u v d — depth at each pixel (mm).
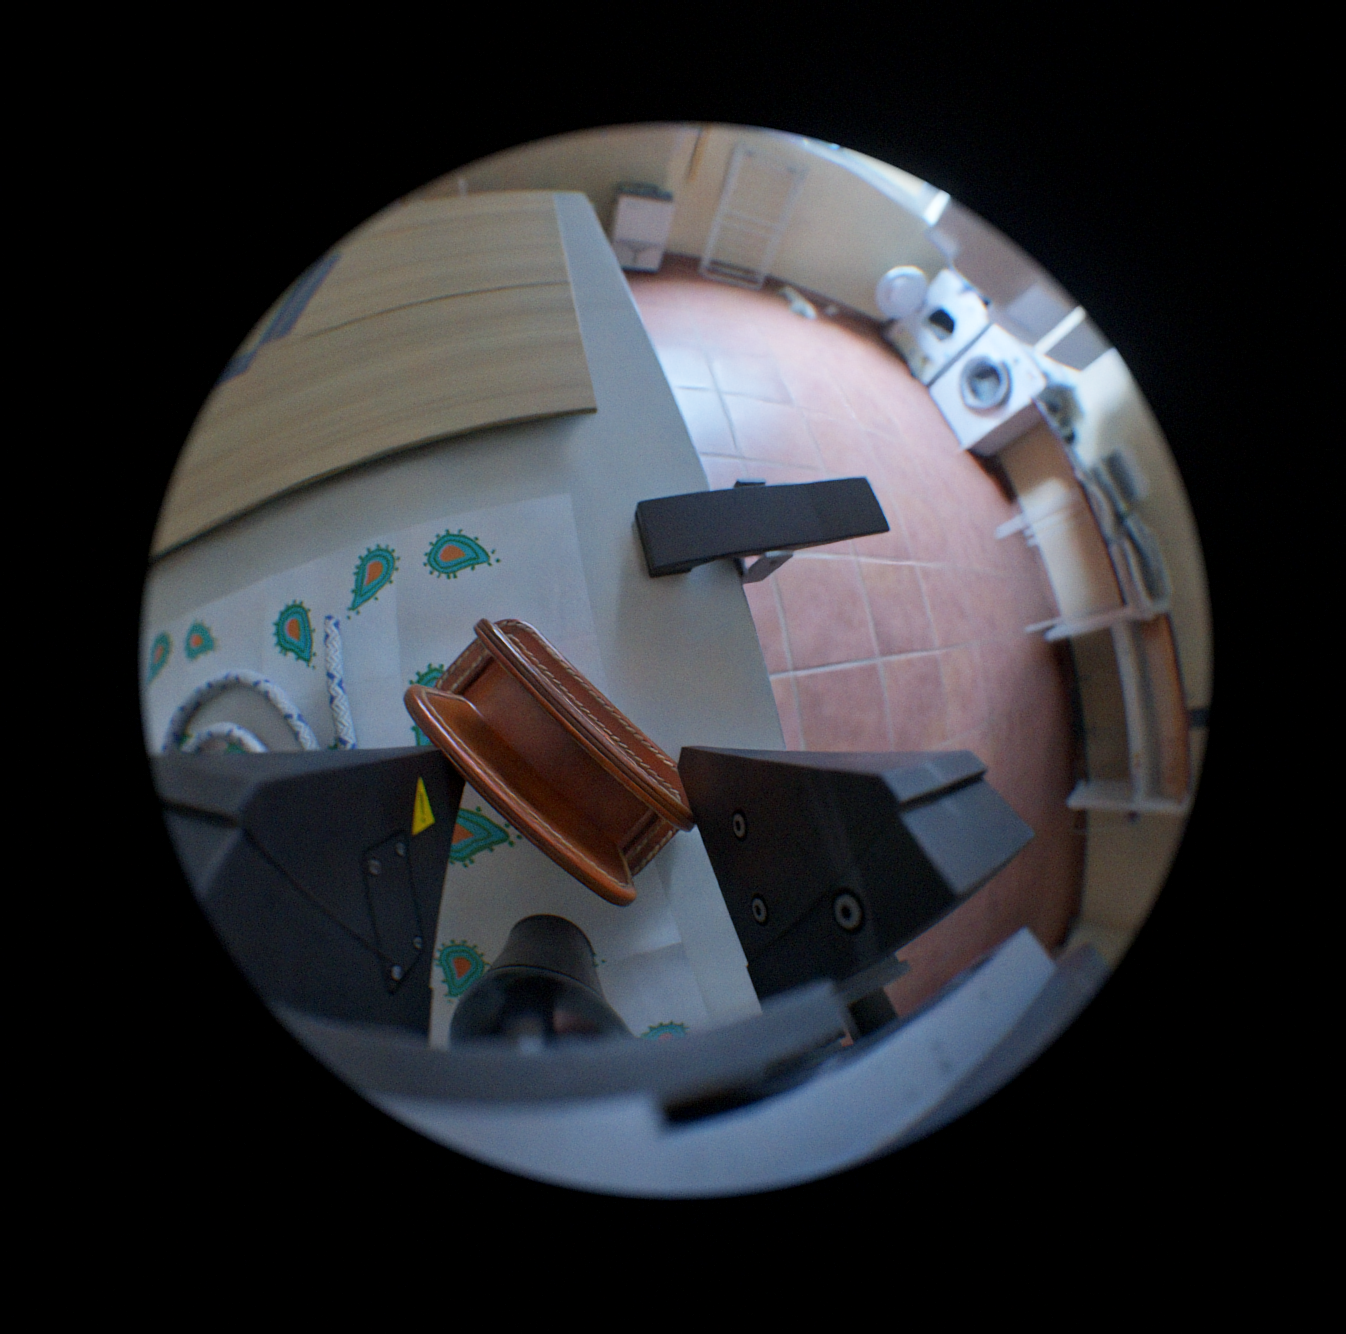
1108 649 1475
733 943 155
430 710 87
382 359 148
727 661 181
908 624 1350
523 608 161
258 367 117
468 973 117
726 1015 144
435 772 78
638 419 197
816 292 1822
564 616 165
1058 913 1496
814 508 179
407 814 58
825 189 976
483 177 747
